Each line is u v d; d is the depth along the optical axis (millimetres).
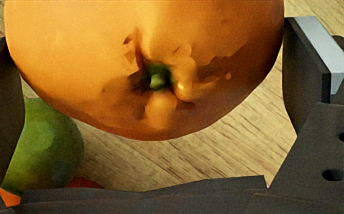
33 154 292
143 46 113
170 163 379
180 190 79
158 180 381
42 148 293
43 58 119
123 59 113
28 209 76
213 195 76
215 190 79
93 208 75
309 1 360
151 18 110
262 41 124
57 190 81
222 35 116
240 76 122
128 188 380
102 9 112
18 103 143
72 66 117
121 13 111
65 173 306
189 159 379
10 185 302
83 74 117
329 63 112
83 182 368
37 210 75
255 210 58
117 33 112
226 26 117
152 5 110
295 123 136
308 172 68
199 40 113
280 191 65
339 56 115
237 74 121
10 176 298
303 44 122
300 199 63
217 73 117
